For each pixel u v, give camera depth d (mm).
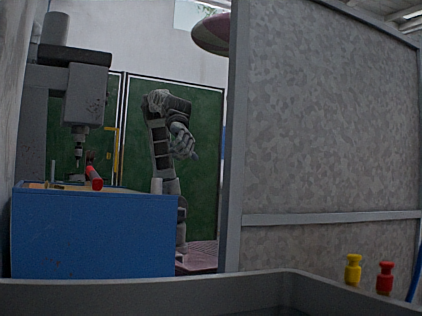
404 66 1304
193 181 3472
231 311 539
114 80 3148
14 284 404
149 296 483
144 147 3265
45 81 1952
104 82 2102
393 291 1257
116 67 5254
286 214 993
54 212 783
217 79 5998
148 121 1536
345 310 470
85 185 1291
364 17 1173
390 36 1271
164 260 898
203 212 3512
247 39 946
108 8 5192
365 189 1171
